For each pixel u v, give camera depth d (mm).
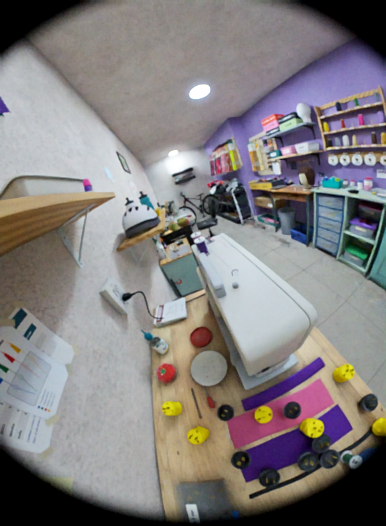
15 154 129
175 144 2750
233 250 323
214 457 98
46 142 232
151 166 3630
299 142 1224
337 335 597
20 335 97
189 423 189
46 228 189
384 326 365
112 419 139
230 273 257
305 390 165
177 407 218
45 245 218
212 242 401
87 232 402
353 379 112
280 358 163
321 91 498
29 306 137
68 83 291
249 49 353
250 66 569
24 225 101
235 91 1040
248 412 179
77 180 200
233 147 2254
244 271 247
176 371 339
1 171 102
